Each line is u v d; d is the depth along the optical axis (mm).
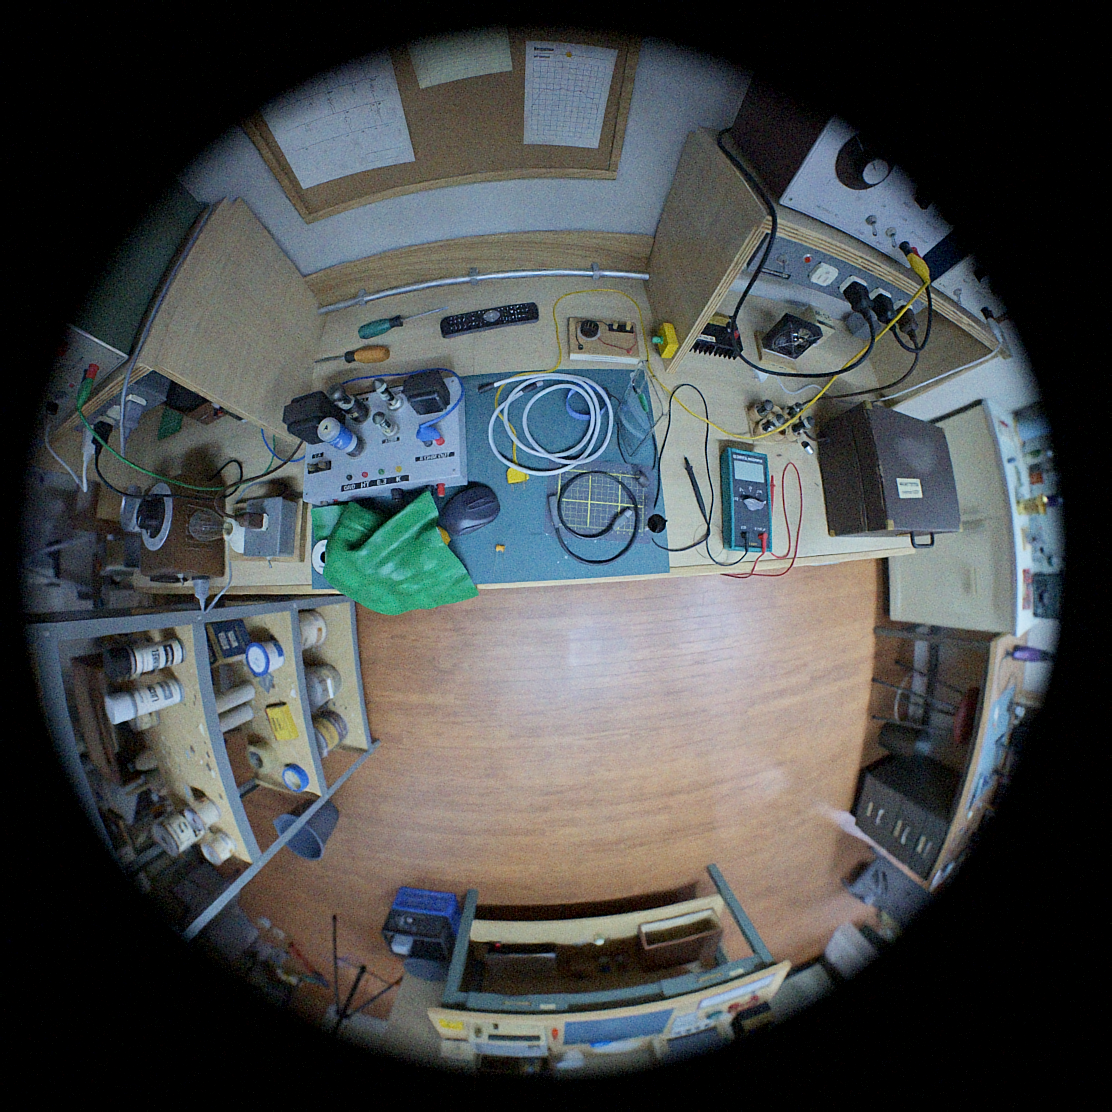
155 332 187
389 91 160
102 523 464
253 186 225
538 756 1346
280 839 600
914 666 1346
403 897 1197
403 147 246
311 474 457
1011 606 564
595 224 431
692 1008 523
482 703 1364
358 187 294
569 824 1319
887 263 186
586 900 1277
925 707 1081
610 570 500
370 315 537
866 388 529
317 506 508
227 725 738
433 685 1369
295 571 503
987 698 600
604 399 516
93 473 366
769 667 1367
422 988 863
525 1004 613
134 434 473
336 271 437
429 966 1005
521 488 509
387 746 1347
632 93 188
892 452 367
